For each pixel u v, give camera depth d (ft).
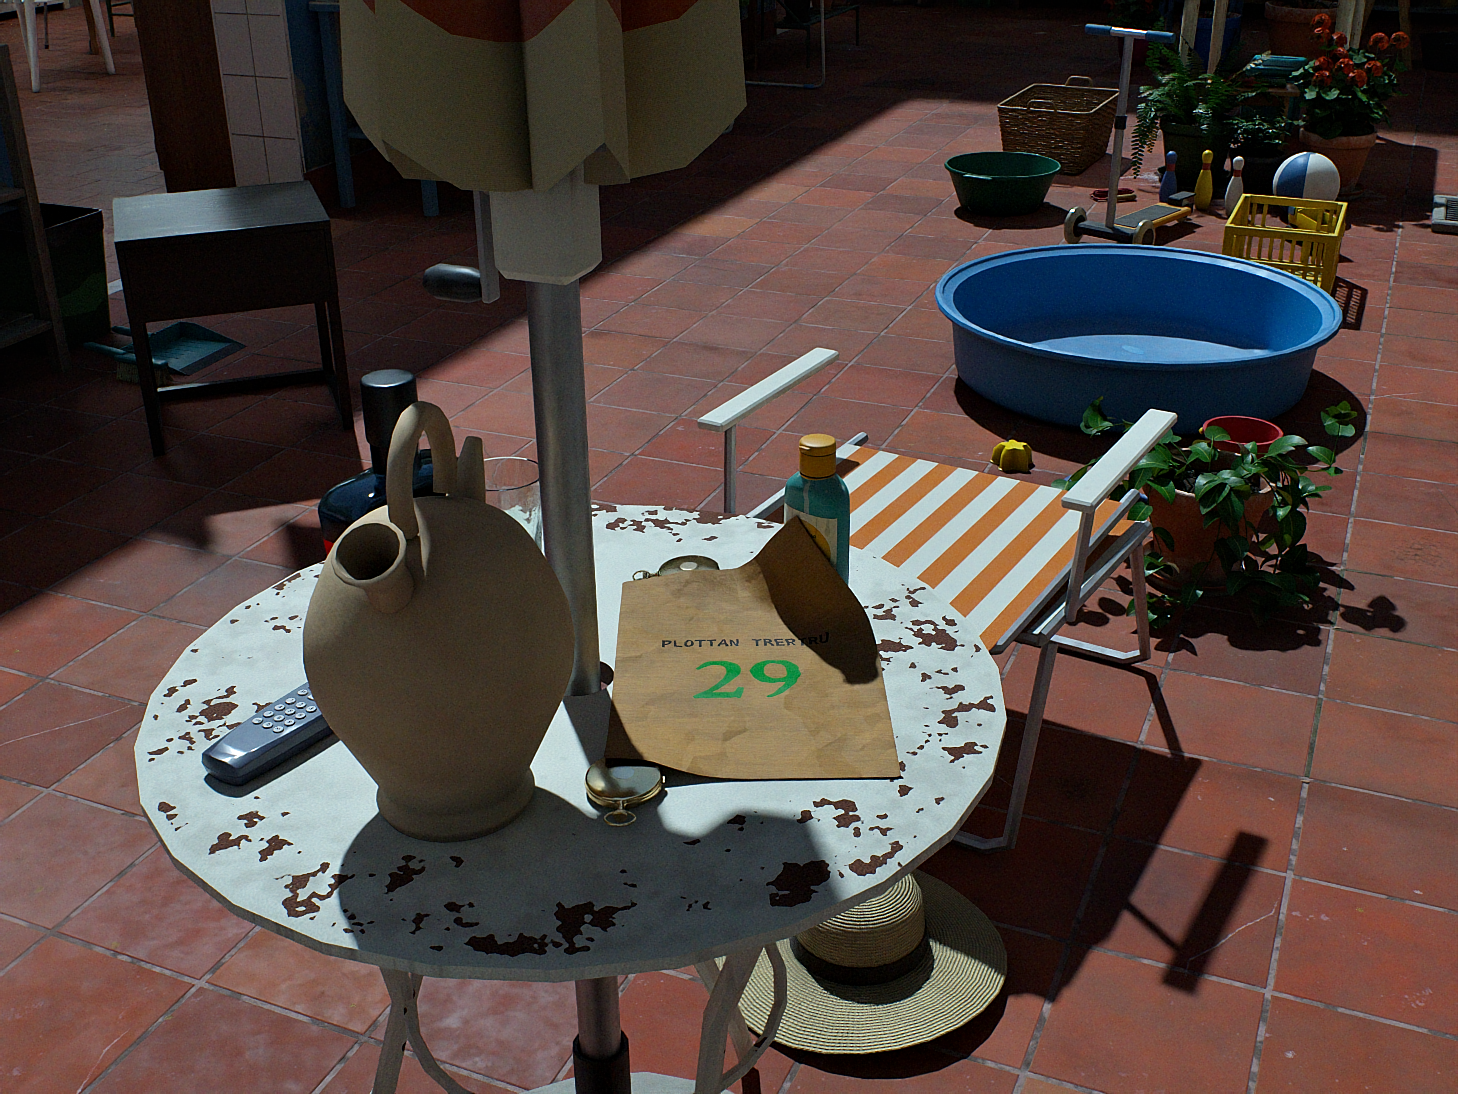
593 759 3.804
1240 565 9.588
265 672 4.189
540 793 3.680
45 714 8.450
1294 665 8.759
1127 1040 6.194
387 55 3.117
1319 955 6.620
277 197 11.919
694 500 10.834
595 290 15.237
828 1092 5.973
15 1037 6.268
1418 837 7.338
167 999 6.462
